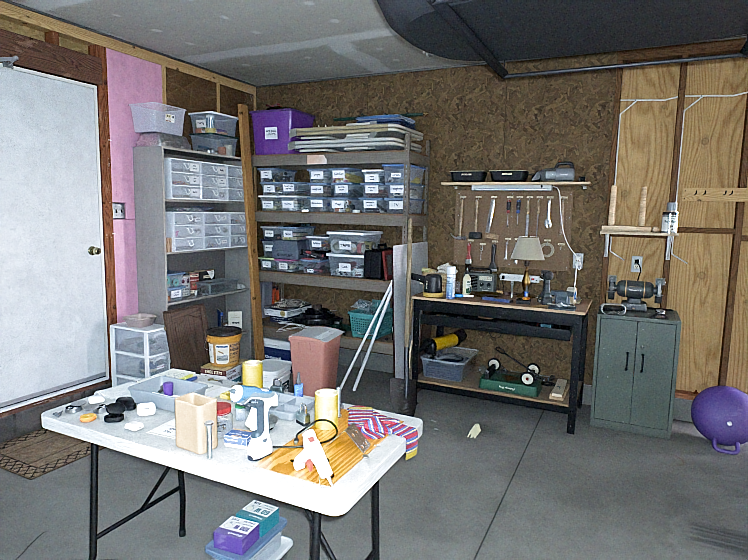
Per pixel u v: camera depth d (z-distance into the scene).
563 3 1.505
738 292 3.703
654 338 3.484
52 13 3.295
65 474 2.912
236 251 4.874
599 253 3.988
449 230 4.479
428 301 3.932
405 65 4.312
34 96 3.308
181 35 3.669
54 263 3.497
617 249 4.010
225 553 1.927
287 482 1.425
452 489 2.834
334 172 4.377
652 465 3.153
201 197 4.198
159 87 4.156
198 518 2.525
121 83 3.852
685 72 3.636
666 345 3.458
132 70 3.927
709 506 2.719
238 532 1.950
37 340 3.432
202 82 4.569
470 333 4.489
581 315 3.472
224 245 4.447
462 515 2.593
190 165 4.071
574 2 1.496
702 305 3.805
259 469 1.493
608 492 2.836
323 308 4.955
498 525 2.516
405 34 1.822
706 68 3.653
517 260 4.234
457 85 4.326
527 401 3.686
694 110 3.708
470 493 2.798
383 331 4.484
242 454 1.582
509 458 3.205
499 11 1.574
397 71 4.467
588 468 3.099
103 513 2.550
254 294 4.683
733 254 3.621
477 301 3.781
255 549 1.947
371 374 4.792
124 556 2.241
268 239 4.815
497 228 4.277
